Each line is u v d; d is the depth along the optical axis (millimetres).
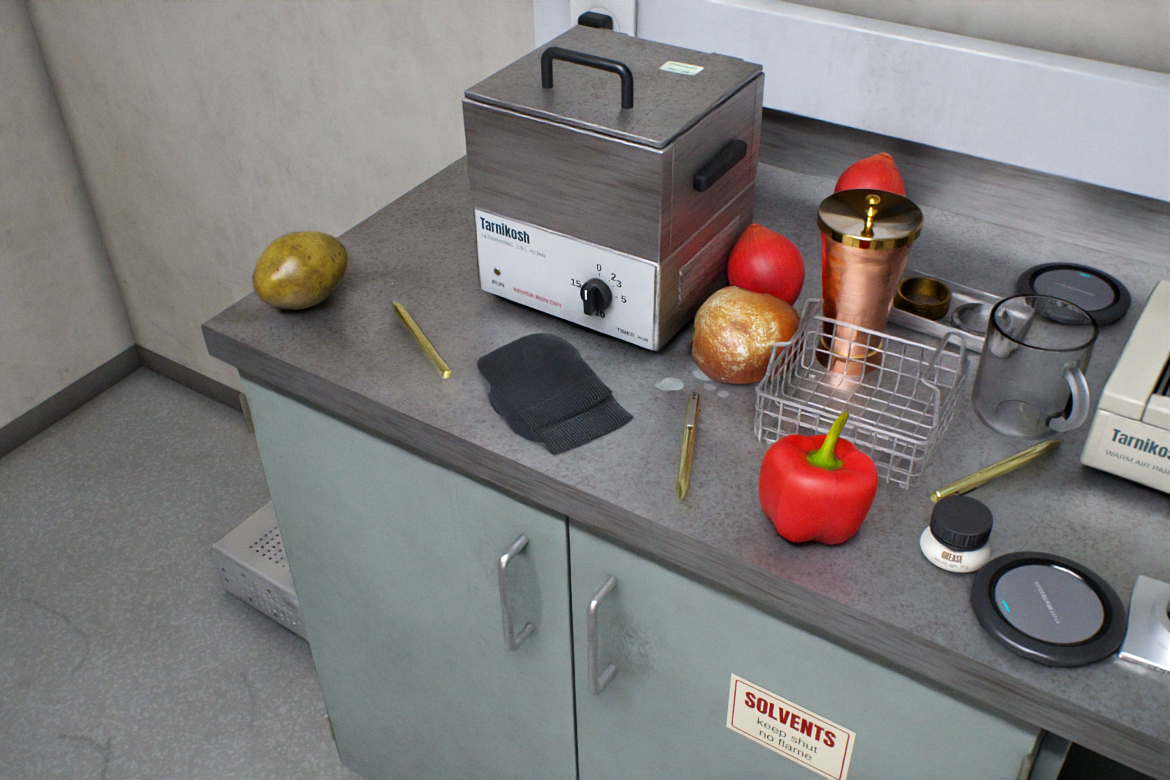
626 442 957
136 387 2455
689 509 893
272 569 1877
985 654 776
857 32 1144
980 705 825
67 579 2028
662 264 980
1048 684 756
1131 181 1073
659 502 900
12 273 2173
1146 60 1054
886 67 1147
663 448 949
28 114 2091
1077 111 1067
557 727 1190
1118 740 740
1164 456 858
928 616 803
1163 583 812
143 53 1901
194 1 1757
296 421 1151
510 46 1460
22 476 2244
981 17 1116
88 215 2269
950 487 883
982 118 1120
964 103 1122
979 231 1199
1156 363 881
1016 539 857
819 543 861
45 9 1990
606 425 970
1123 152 1063
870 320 980
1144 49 1050
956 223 1213
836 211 957
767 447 946
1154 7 1027
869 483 821
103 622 1949
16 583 2024
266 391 1152
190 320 2290
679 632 981
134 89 1970
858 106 1187
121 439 2322
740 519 883
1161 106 1024
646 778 1145
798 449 841
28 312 2230
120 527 2126
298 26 1659
